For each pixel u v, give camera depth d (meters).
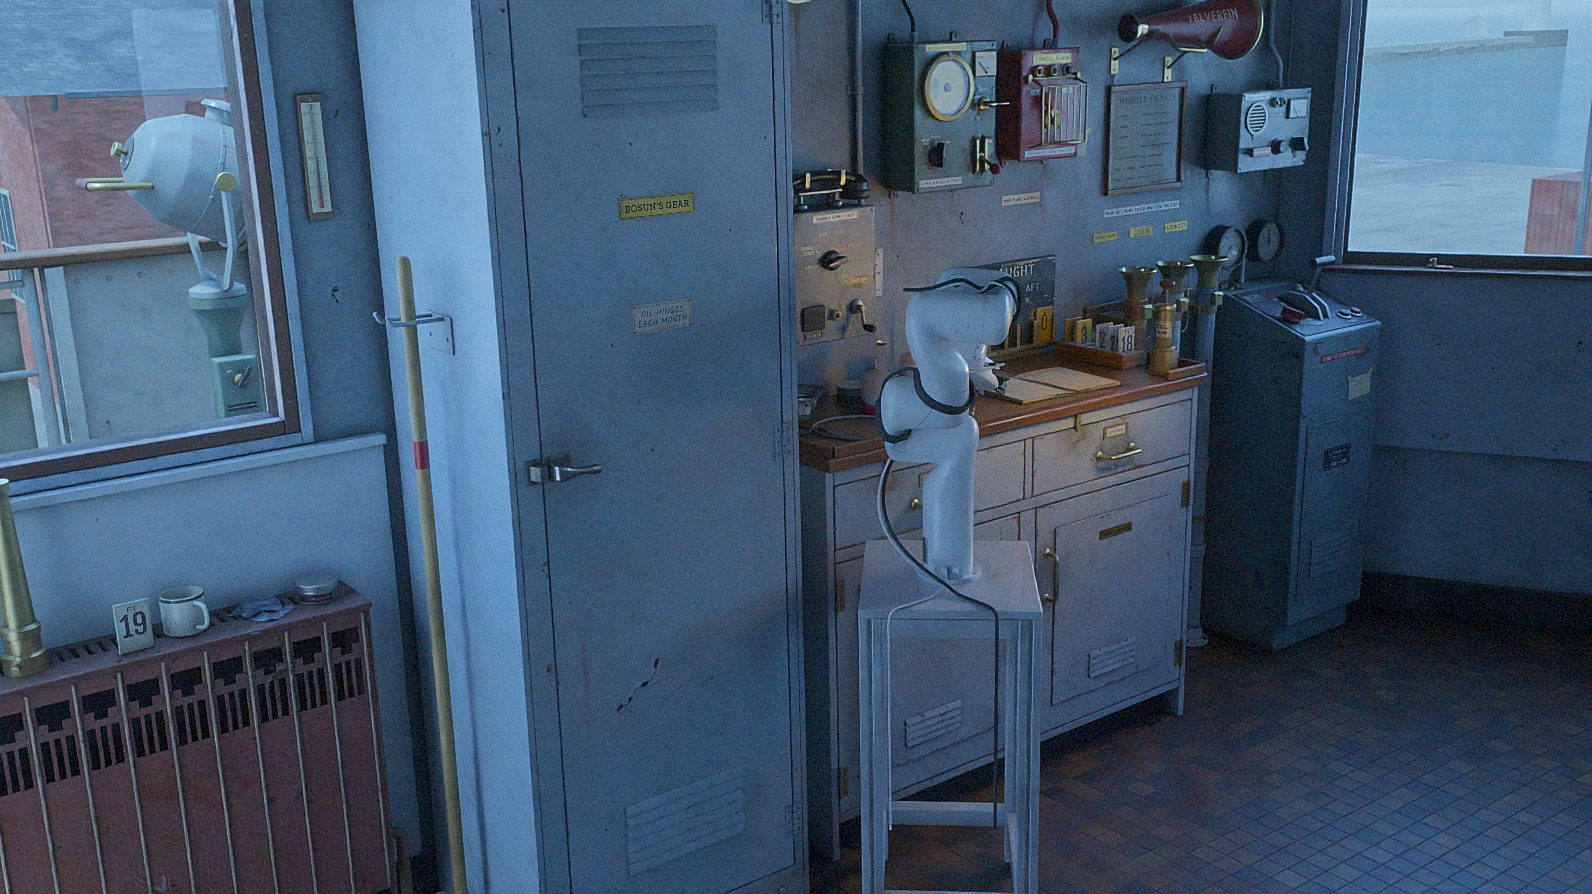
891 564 2.950
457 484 2.703
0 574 2.476
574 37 2.439
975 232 3.723
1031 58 3.603
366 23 2.656
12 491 2.534
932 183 3.462
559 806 2.720
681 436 2.718
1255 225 4.339
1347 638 4.377
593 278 2.547
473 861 2.968
